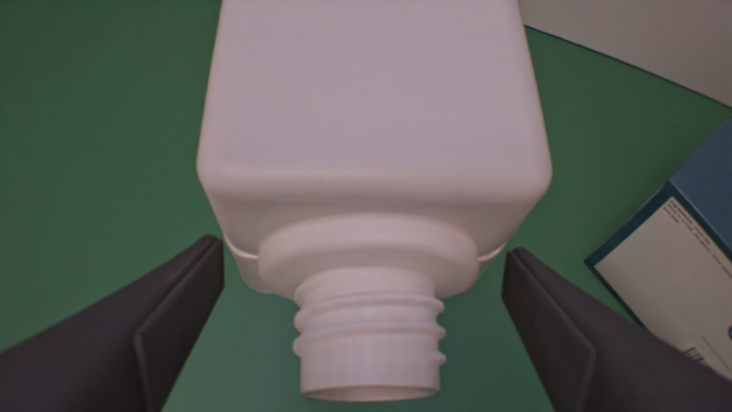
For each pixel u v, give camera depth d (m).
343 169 0.087
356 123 0.091
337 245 0.093
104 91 0.539
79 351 0.062
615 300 0.483
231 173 0.086
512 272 0.111
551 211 0.520
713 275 0.370
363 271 0.098
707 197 0.363
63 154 0.501
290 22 0.099
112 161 0.503
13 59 0.550
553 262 0.495
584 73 0.607
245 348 0.437
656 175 0.552
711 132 0.589
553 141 0.558
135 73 0.552
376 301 0.095
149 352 0.072
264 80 0.093
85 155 0.503
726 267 0.356
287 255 0.097
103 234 0.469
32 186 0.483
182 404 0.411
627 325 0.076
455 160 0.089
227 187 0.087
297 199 0.089
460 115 0.093
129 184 0.493
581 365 0.073
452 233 0.098
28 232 0.461
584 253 0.502
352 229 0.093
